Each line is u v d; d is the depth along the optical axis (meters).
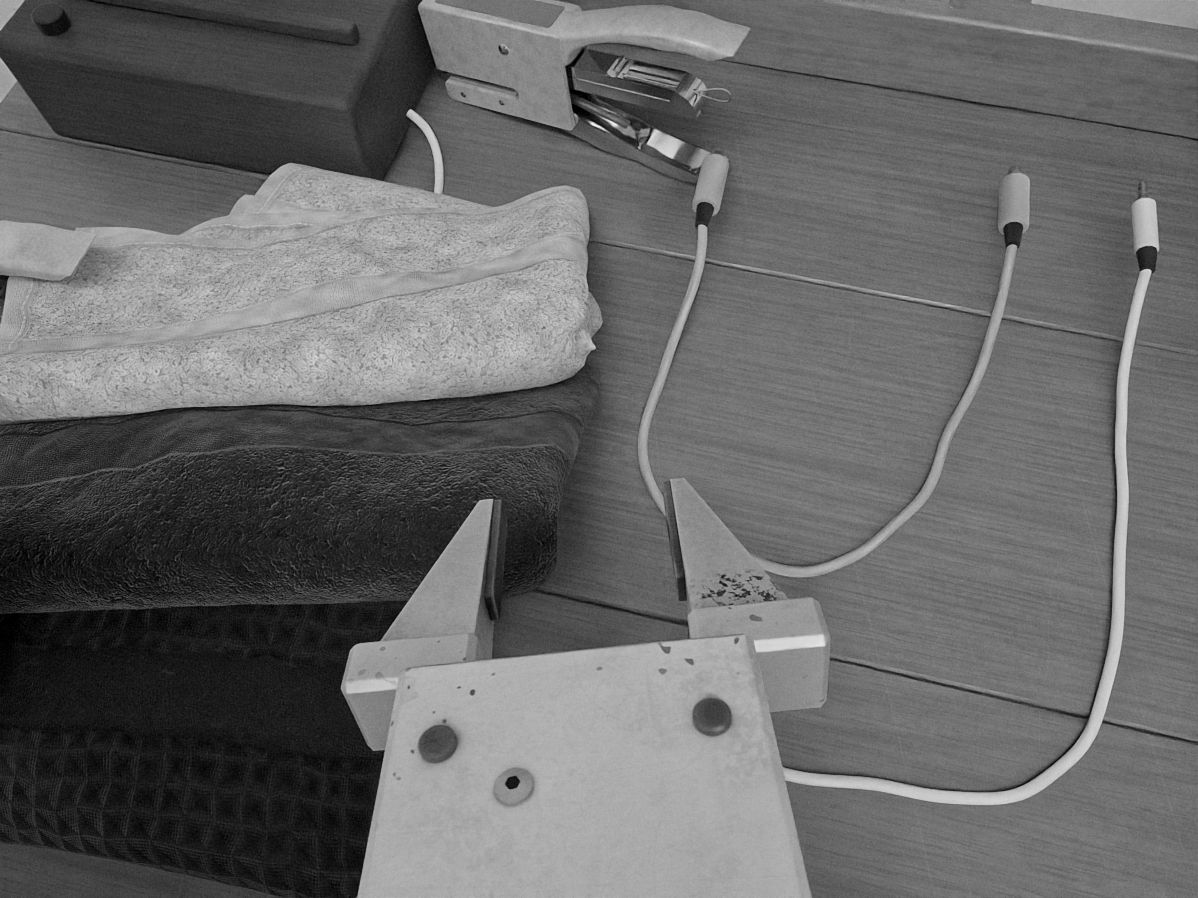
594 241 0.404
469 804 0.127
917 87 0.442
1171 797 0.295
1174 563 0.333
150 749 0.253
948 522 0.340
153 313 0.306
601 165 0.423
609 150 0.423
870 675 0.313
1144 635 0.321
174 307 0.309
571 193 0.370
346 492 0.256
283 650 0.263
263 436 0.270
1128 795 0.295
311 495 0.255
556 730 0.135
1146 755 0.301
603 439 0.356
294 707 0.256
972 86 0.434
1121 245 0.403
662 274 0.394
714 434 0.357
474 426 0.290
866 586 0.328
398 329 0.282
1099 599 0.327
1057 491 0.347
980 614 0.324
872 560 0.333
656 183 0.418
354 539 0.249
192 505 0.254
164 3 0.383
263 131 0.389
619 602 0.325
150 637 0.265
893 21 0.414
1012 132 0.435
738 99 0.444
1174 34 0.402
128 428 0.277
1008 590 0.328
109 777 0.252
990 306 0.387
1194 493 0.346
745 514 0.341
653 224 0.407
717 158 0.378
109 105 0.398
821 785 0.294
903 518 0.336
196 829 0.248
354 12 0.391
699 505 0.198
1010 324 0.383
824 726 0.305
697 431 0.358
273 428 0.274
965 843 0.288
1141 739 0.304
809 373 0.371
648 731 0.133
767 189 0.417
